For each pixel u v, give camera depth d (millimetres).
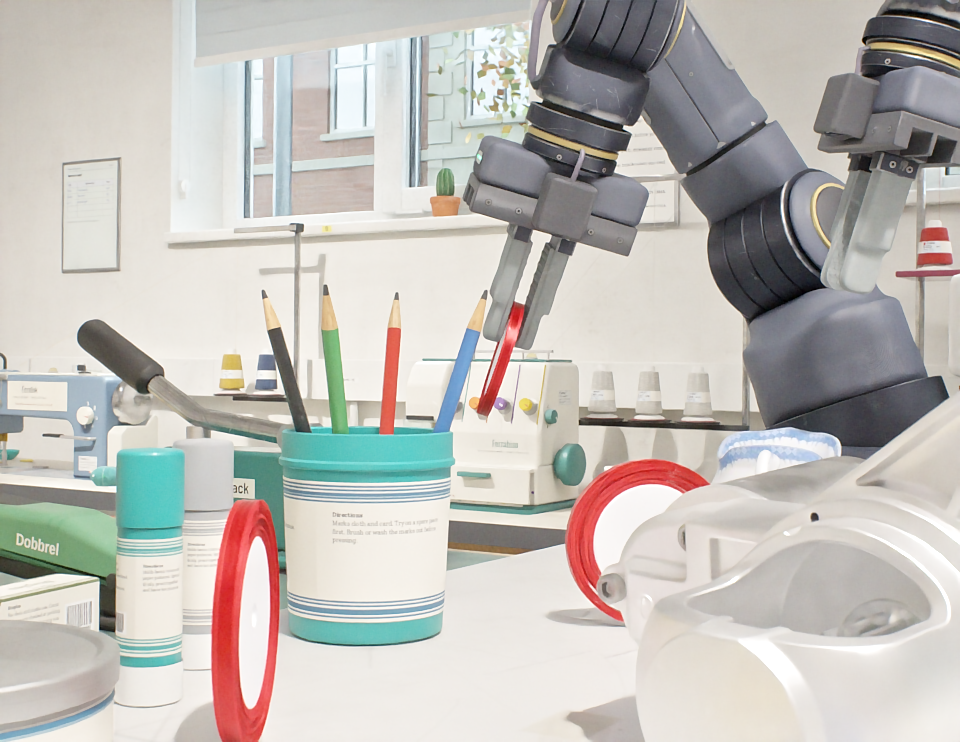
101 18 3805
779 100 2778
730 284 1161
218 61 3641
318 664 571
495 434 2641
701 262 2866
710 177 1143
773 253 1118
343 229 3323
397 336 681
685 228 2885
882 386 1081
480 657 587
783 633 325
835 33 2717
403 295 3265
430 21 3293
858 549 383
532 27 870
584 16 846
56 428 3897
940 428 361
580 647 610
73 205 3852
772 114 2785
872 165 811
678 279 2893
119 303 3766
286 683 537
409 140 3512
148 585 497
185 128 3709
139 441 3224
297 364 3296
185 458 557
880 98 800
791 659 316
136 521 496
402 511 607
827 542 390
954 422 358
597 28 852
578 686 537
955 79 771
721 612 381
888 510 357
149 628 497
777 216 1111
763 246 1124
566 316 3034
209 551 558
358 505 603
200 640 557
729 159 1123
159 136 3687
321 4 3466
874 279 817
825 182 1134
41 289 3931
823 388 1087
